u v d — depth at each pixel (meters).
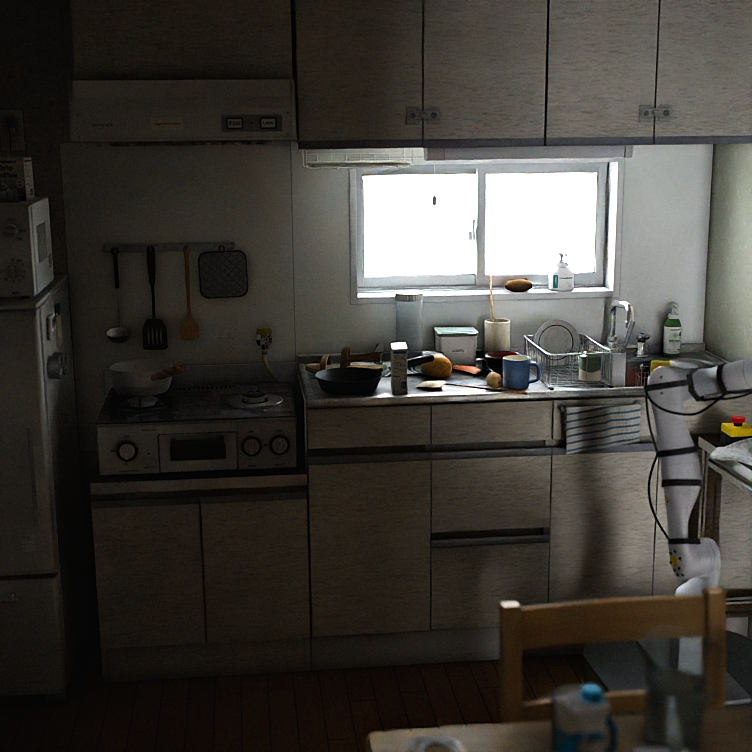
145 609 3.451
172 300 3.769
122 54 3.260
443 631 3.600
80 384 3.794
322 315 3.834
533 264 3.978
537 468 3.492
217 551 3.437
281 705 3.372
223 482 3.388
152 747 3.156
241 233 3.747
